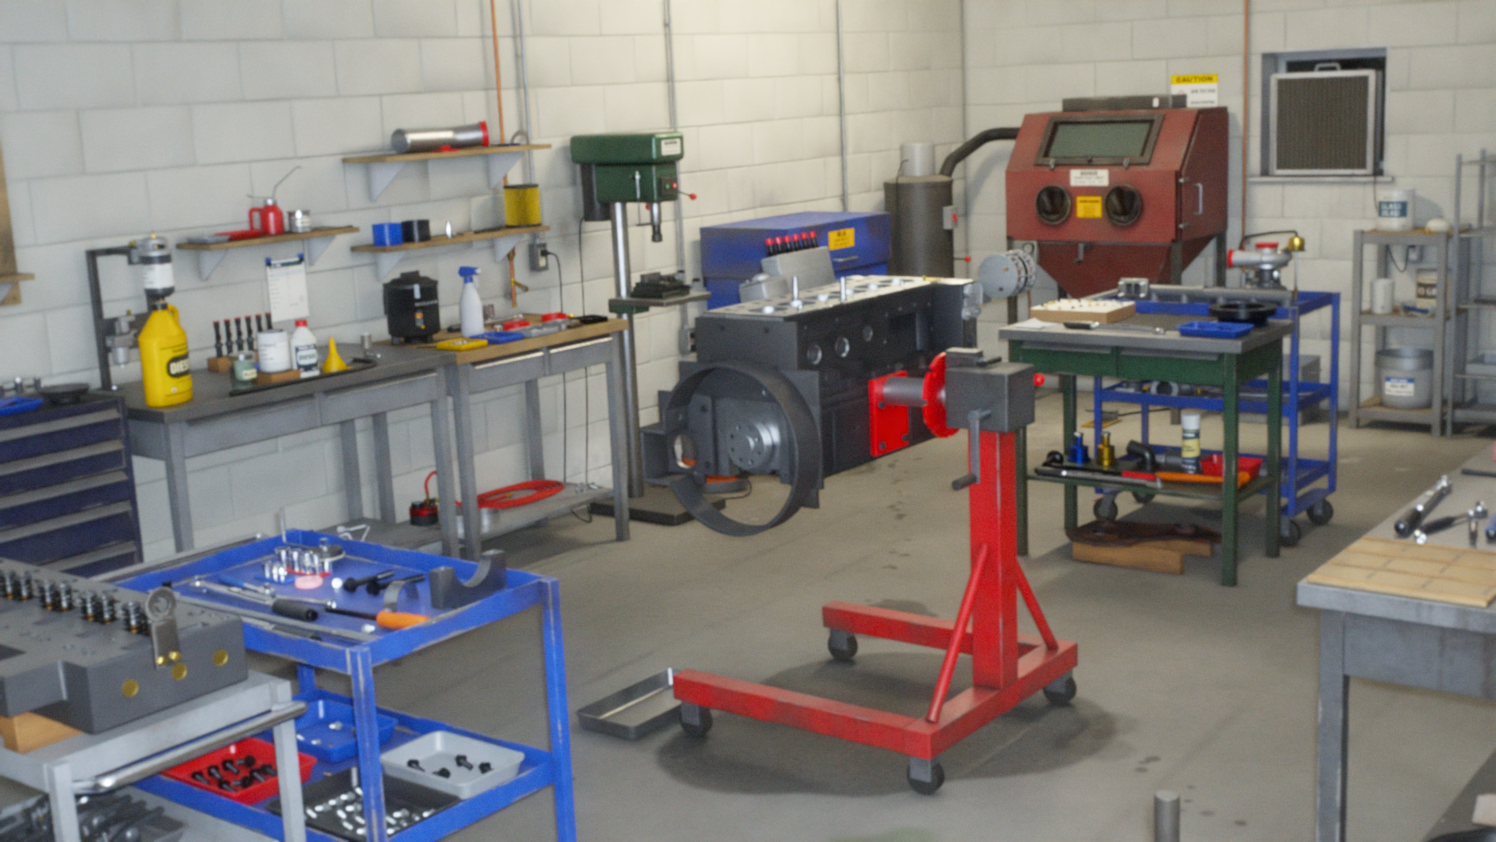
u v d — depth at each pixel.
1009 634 4.473
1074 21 9.090
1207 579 5.924
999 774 4.371
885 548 6.499
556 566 6.464
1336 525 6.524
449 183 6.589
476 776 3.233
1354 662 2.863
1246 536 6.432
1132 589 5.851
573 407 7.249
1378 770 4.288
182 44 5.615
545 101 6.964
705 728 4.692
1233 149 8.691
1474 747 4.401
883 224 8.036
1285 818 4.043
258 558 3.504
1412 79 8.102
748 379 4.325
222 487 5.882
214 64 5.716
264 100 5.890
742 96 7.986
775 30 8.148
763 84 8.105
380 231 6.177
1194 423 6.146
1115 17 8.947
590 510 7.244
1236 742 4.504
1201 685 4.926
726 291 7.719
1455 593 2.746
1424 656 2.789
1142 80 8.919
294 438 6.105
